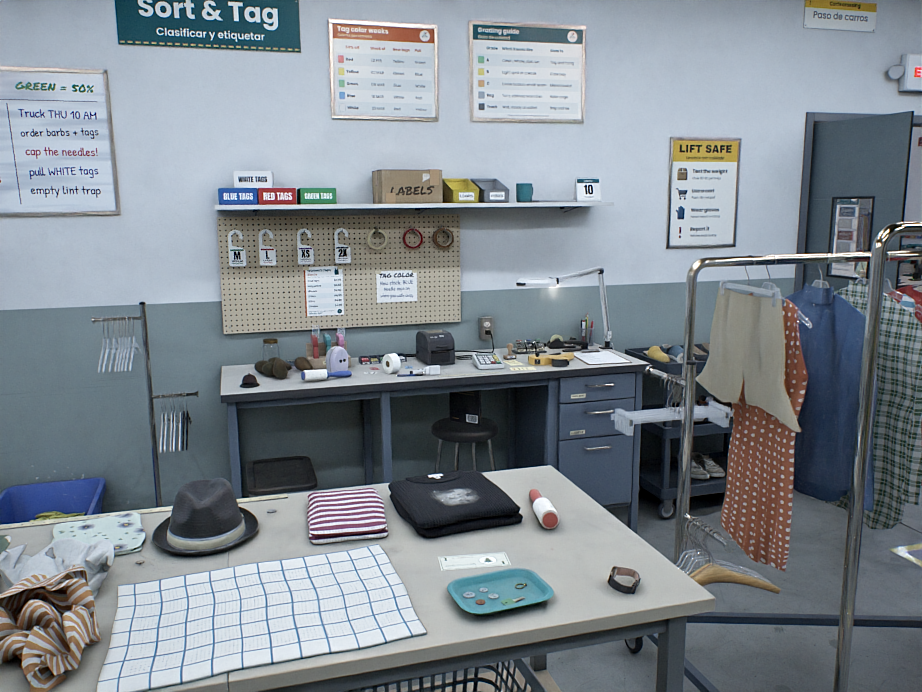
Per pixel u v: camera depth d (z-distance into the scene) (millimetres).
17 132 3371
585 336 4215
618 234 4276
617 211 4250
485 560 1733
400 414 4094
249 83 3608
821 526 4023
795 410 2381
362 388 3362
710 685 2447
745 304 2485
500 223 4071
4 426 3560
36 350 3544
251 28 3565
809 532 3952
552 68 4003
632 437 3803
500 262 4108
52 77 3373
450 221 3968
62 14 3348
